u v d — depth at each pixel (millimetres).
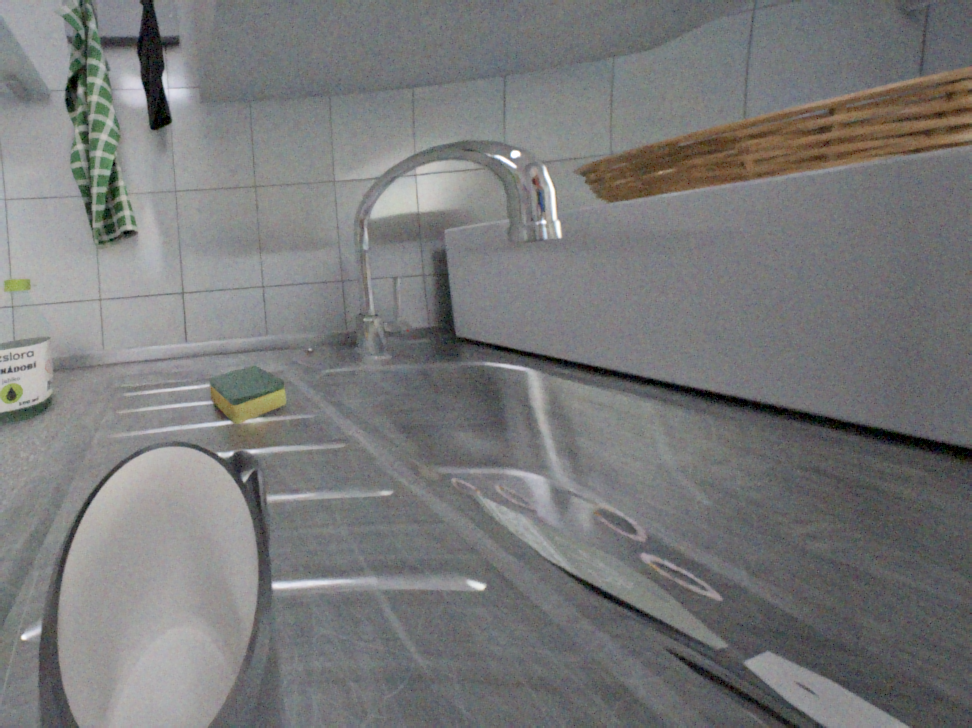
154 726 103
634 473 317
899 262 256
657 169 348
